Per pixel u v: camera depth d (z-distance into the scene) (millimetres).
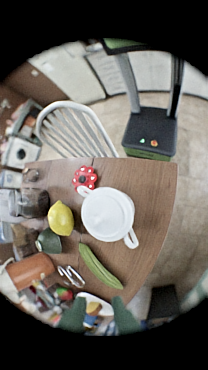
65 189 281
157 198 174
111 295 180
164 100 805
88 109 233
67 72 589
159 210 169
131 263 177
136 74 608
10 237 700
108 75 699
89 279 219
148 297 644
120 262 189
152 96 877
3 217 229
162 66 362
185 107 680
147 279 726
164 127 593
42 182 349
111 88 936
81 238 242
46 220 320
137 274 166
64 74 614
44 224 326
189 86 444
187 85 449
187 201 693
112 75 692
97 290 202
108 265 200
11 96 856
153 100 874
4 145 1108
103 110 1202
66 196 276
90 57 407
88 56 389
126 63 233
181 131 735
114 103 1130
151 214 175
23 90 949
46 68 430
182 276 550
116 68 569
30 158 1632
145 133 661
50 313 878
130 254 182
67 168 286
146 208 181
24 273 171
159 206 170
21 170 1870
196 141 657
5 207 243
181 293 460
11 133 1110
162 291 529
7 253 1345
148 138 649
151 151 645
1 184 1192
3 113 926
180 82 215
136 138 691
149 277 723
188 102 647
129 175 202
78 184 246
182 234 672
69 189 273
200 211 616
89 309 155
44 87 1090
